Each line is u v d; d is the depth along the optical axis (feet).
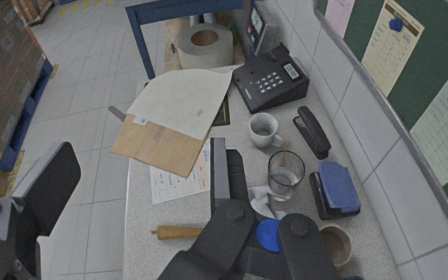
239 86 2.535
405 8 1.107
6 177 5.138
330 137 2.174
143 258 1.694
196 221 1.831
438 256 1.138
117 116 5.950
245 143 2.204
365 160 1.817
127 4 3.507
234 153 0.335
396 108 1.332
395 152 1.456
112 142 5.491
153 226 1.828
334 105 2.195
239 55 5.853
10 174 5.177
